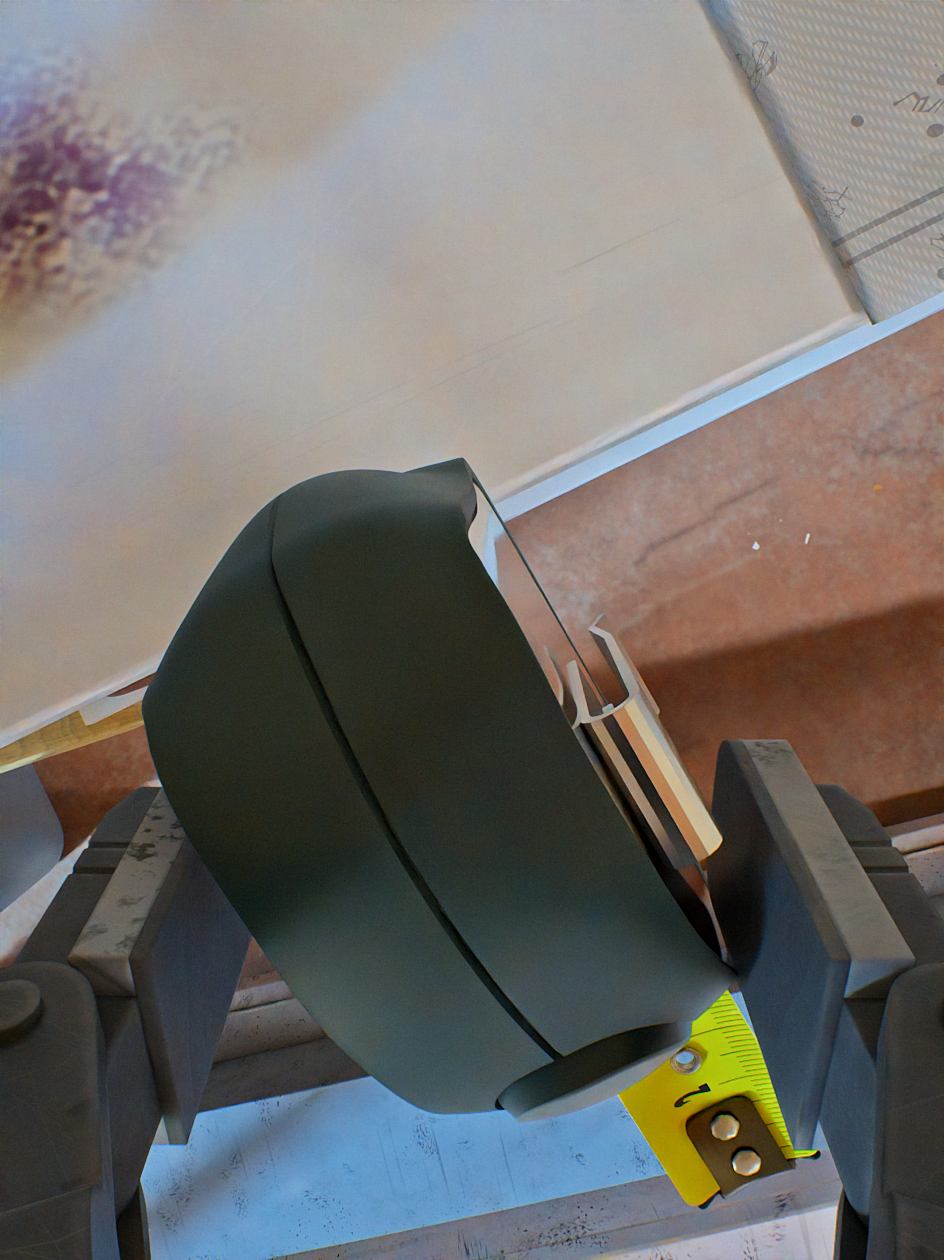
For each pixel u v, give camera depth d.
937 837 0.889
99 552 0.248
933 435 1.021
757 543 1.030
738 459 1.030
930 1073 0.061
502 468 0.243
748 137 0.239
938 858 0.879
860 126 0.234
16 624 0.249
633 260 0.241
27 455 0.248
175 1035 0.081
